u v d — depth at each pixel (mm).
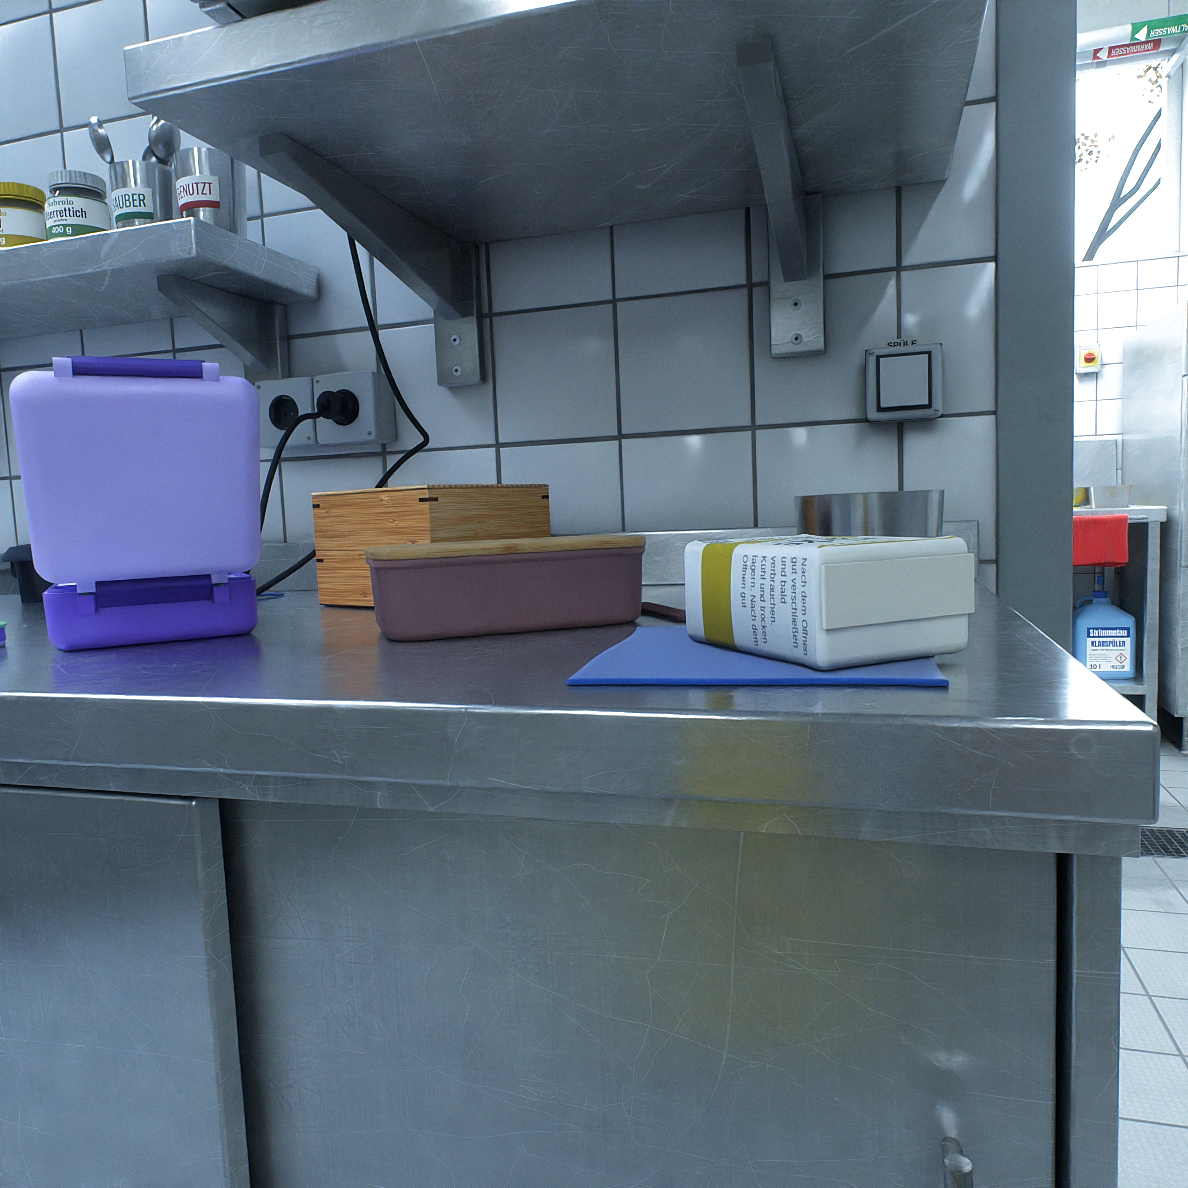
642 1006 466
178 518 624
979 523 932
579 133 756
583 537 705
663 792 389
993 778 349
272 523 1183
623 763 393
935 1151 429
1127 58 3413
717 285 986
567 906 473
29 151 1237
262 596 1073
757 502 998
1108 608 3526
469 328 1051
